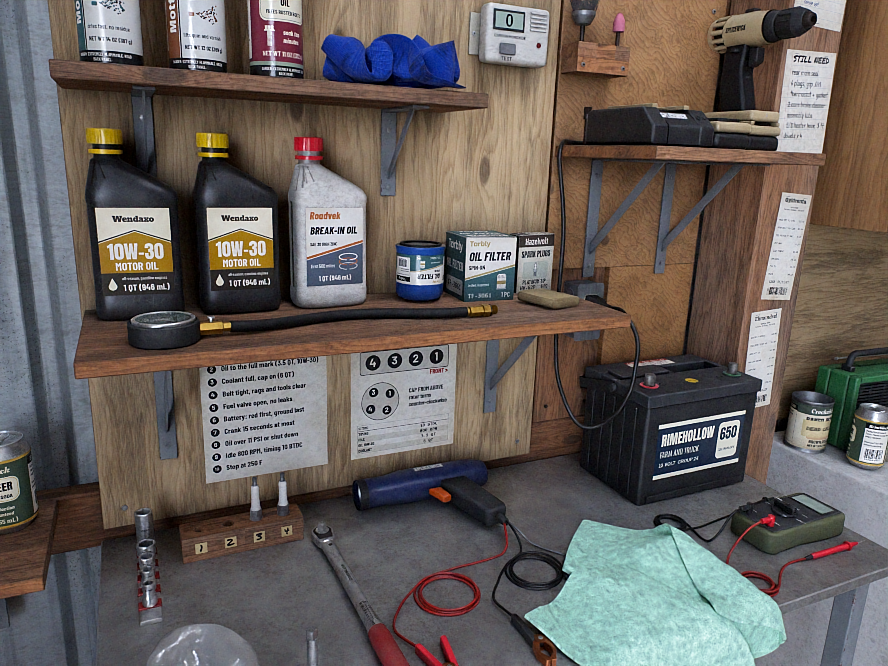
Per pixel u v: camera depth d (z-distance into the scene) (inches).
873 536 50.10
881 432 51.50
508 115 43.17
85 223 34.56
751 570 38.31
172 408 38.52
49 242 36.14
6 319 35.97
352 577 35.16
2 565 31.64
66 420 38.92
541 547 39.62
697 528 42.22
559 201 46.38
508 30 40.30
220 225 34.17
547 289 41.84
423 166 41.57
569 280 49.16
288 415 41.76
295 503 40.95
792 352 60.99
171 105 34.91
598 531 40.99
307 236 36.11
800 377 62.34
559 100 44.48
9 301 35.82
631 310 51.51
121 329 31.98
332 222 36.57
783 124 46.84
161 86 29.77
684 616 33.32
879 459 52.09
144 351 28.68
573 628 32.77
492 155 43.38
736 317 50.72
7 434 34.47
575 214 47.20
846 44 48.47
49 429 38.82
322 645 31.34
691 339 55.02
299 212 35.87
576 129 45.57
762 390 52.76
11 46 33.83
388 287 42.54
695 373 47.93
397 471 44.08
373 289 42.14
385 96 33.59
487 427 48.44
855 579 37.88
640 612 33.29
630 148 38.51
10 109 34.41
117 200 31.95
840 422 55.81
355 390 43.29
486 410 47.85
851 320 63.50
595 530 41.14
